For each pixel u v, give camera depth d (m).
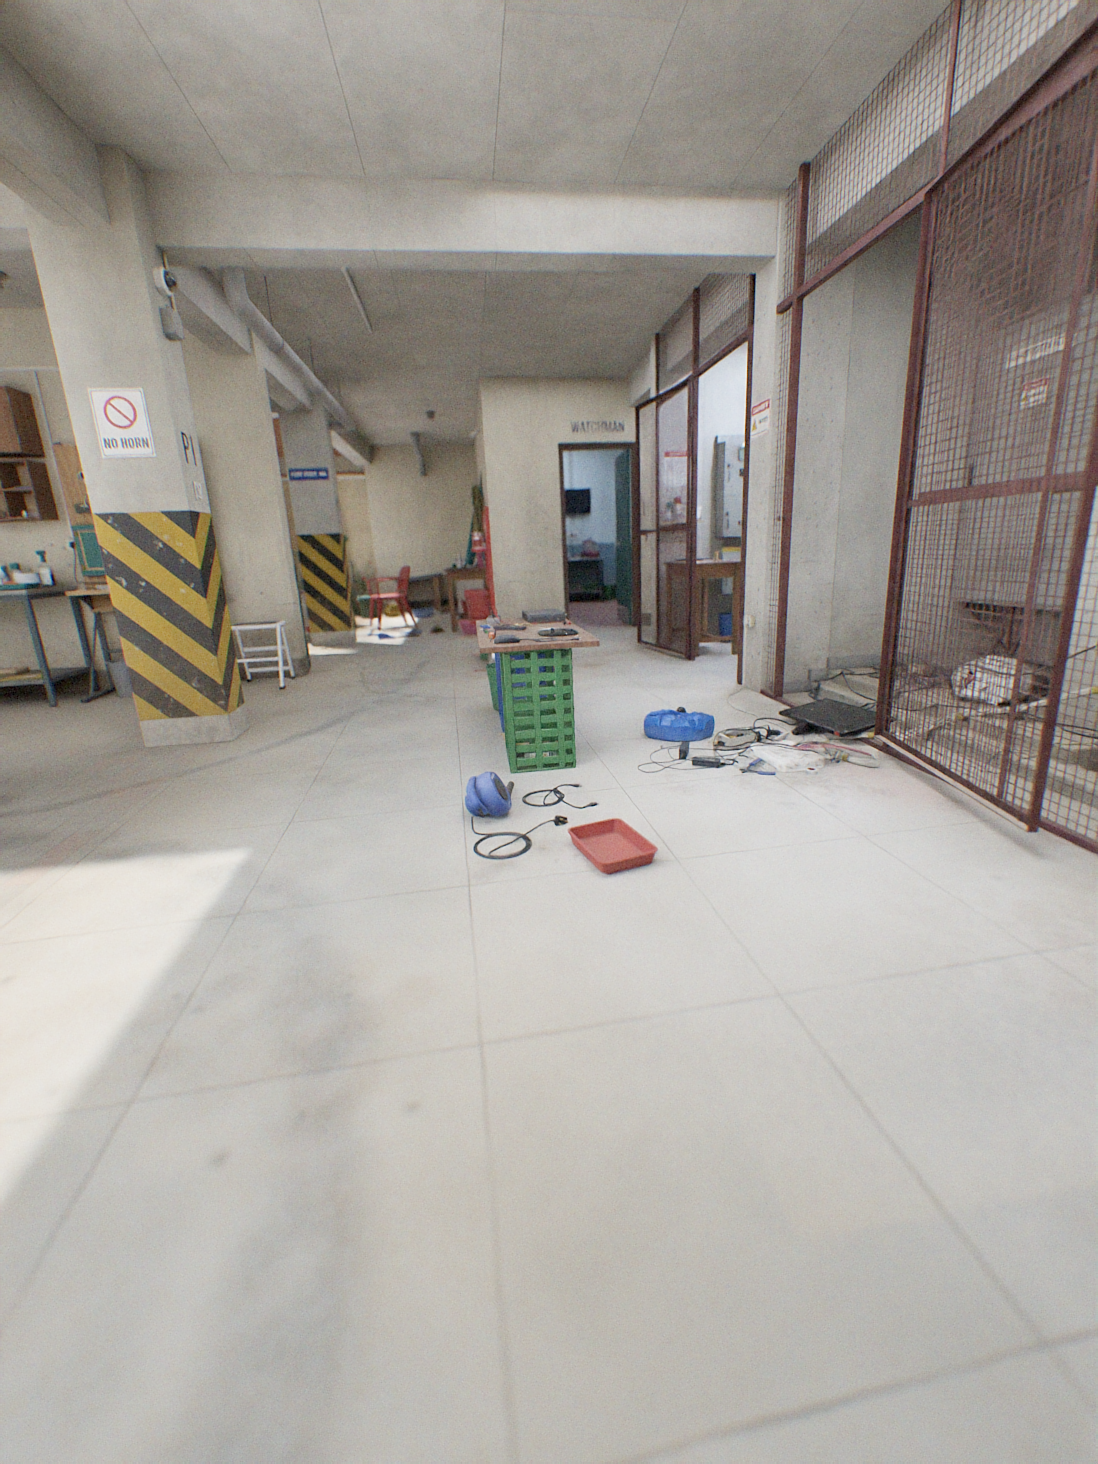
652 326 5.355
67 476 4.613
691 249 3.355
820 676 4.027
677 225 3.317
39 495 4.587
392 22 2.190
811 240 3.279
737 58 2.421
